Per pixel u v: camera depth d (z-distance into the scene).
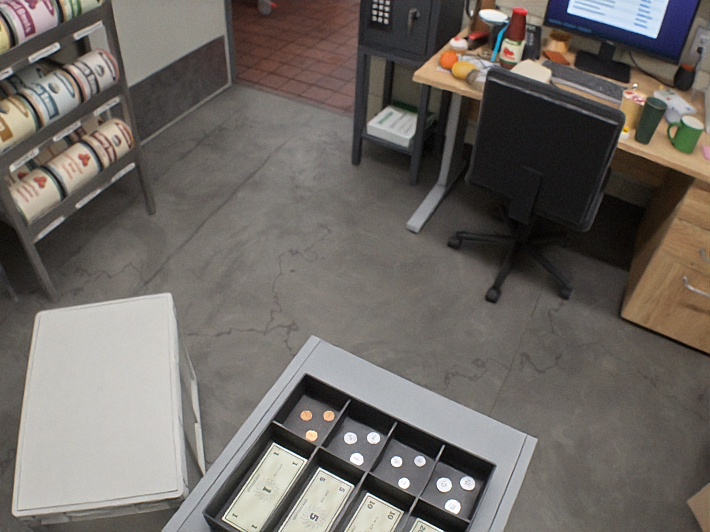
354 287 2.132
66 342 1.377
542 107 1.507
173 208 2.419
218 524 0.758
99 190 2.031
